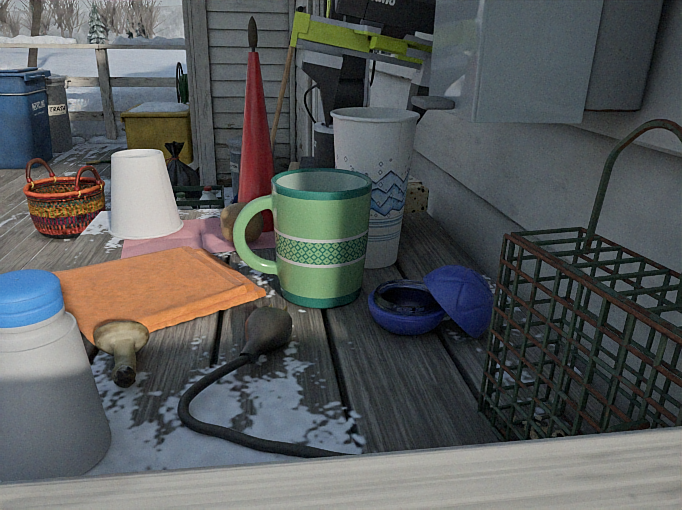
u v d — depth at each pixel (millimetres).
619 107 343
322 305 482
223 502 107
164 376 384
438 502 108
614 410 233
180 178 3061
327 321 482
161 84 5193
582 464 119
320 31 525
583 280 246
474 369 401
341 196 441
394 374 393
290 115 3687
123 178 620
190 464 305
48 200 2677
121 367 362
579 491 111
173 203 661
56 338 273
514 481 114
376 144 512
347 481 113
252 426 337
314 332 447
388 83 1073
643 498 110
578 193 431
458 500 109
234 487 111
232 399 361
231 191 3752
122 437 325
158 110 3792
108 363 398
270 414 348
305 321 464
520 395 373
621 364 227
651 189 353
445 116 742
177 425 336
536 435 325
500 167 570
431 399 367
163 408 351
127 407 351
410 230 691
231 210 608
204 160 3736
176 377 384
